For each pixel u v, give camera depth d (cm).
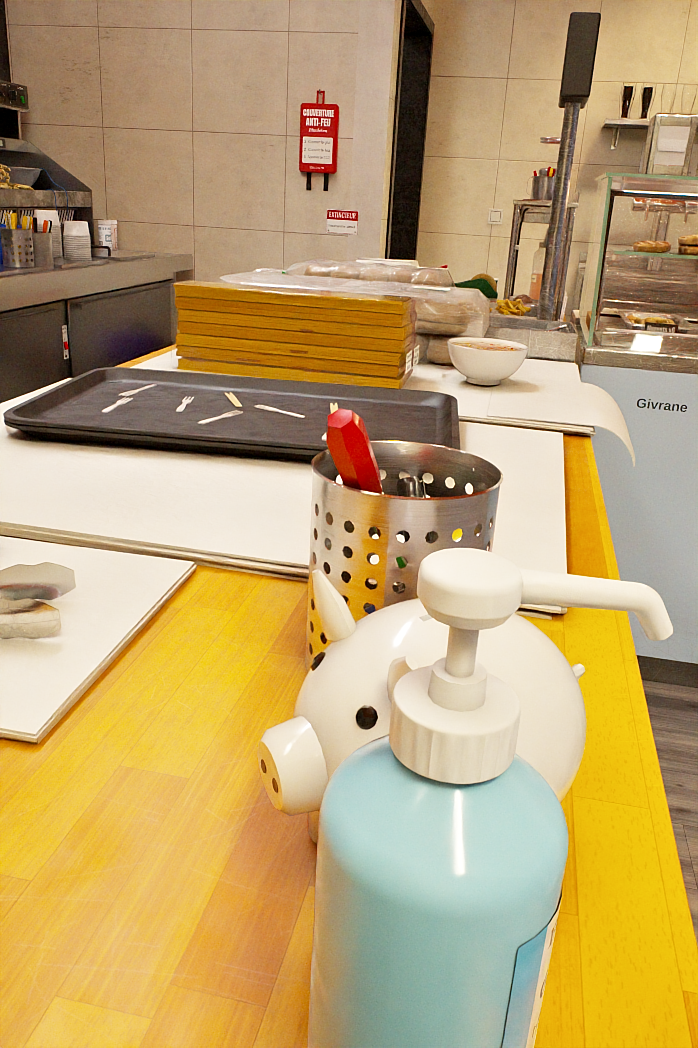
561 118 467.6
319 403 123.6
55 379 304.5
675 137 215.4
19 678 54.2
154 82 386.7
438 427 114.1
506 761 22.6
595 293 207.4
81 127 400.4
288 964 36.4
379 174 380.4
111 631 60.6
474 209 492.7
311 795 35.7
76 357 316.9
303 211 392.7
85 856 41.6
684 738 211.5
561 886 23.8
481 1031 23.1
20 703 51.8
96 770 47.7
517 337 178.1
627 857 43.5
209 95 383.8
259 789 46.9
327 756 35.7
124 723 52.0
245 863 41.7
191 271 413.2
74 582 64.3
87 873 40.5
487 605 20.8
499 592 20.8
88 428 98.8
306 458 99.0
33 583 63.9
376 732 34.7
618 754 51.8
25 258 285.9
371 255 393.1
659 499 213.7
